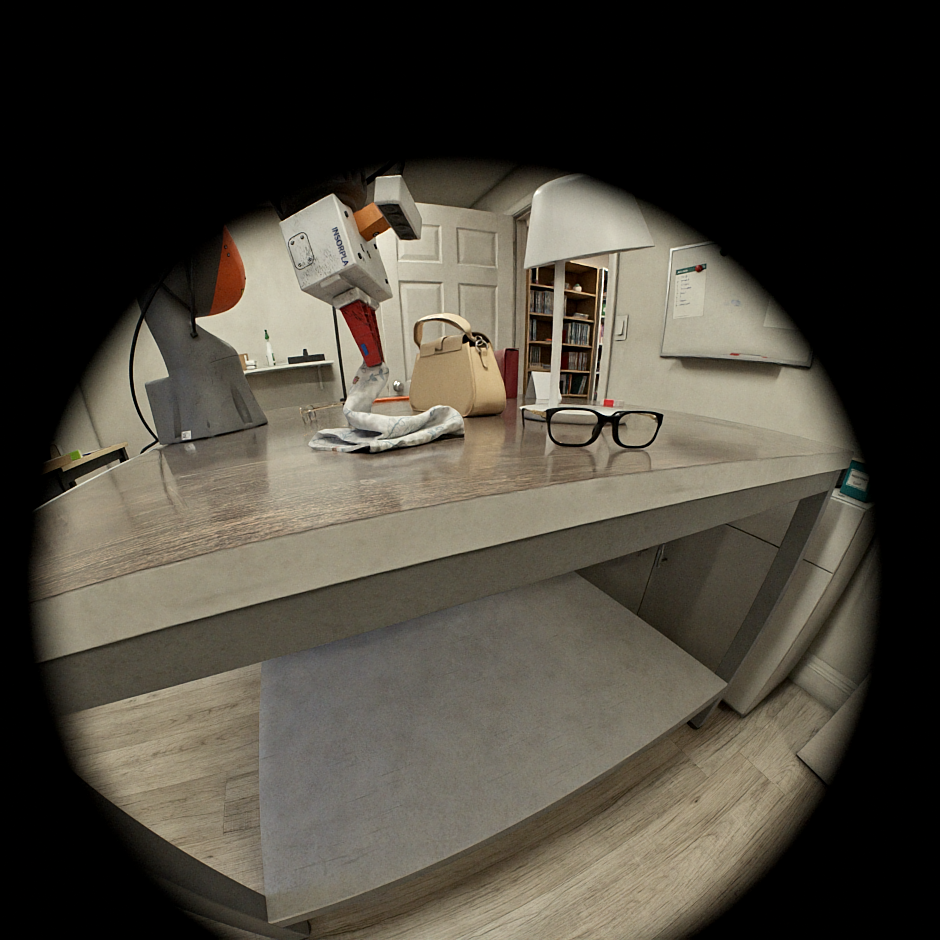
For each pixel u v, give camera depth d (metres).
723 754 0.854
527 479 0.217
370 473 0.245
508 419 0.522
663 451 0.305
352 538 0.170
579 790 0.643
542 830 0.744
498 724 0.761
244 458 0.352
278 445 0.412
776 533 0.720
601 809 0.774
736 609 0.868
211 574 0.147
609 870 0.649
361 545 0.174
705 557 0.932
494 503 0.195
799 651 0.881
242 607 0.163
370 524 0.170
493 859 0.695
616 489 0.232
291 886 0.475
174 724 0.999
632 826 0.728
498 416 0.566
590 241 0.334
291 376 2.383
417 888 0.645
